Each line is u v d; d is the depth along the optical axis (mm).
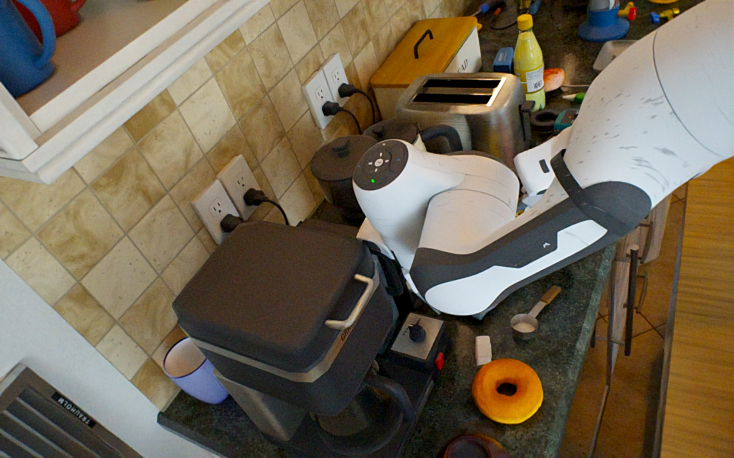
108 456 878
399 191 586
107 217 852
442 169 587
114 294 882
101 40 581
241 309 631
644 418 1642
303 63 1194
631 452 1585
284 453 876
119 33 582
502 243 486
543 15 1693
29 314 779
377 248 737
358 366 668
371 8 1387
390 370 890
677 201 2203
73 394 855
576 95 1316
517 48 1249
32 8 482
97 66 523
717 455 809
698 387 885
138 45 555
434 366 868
